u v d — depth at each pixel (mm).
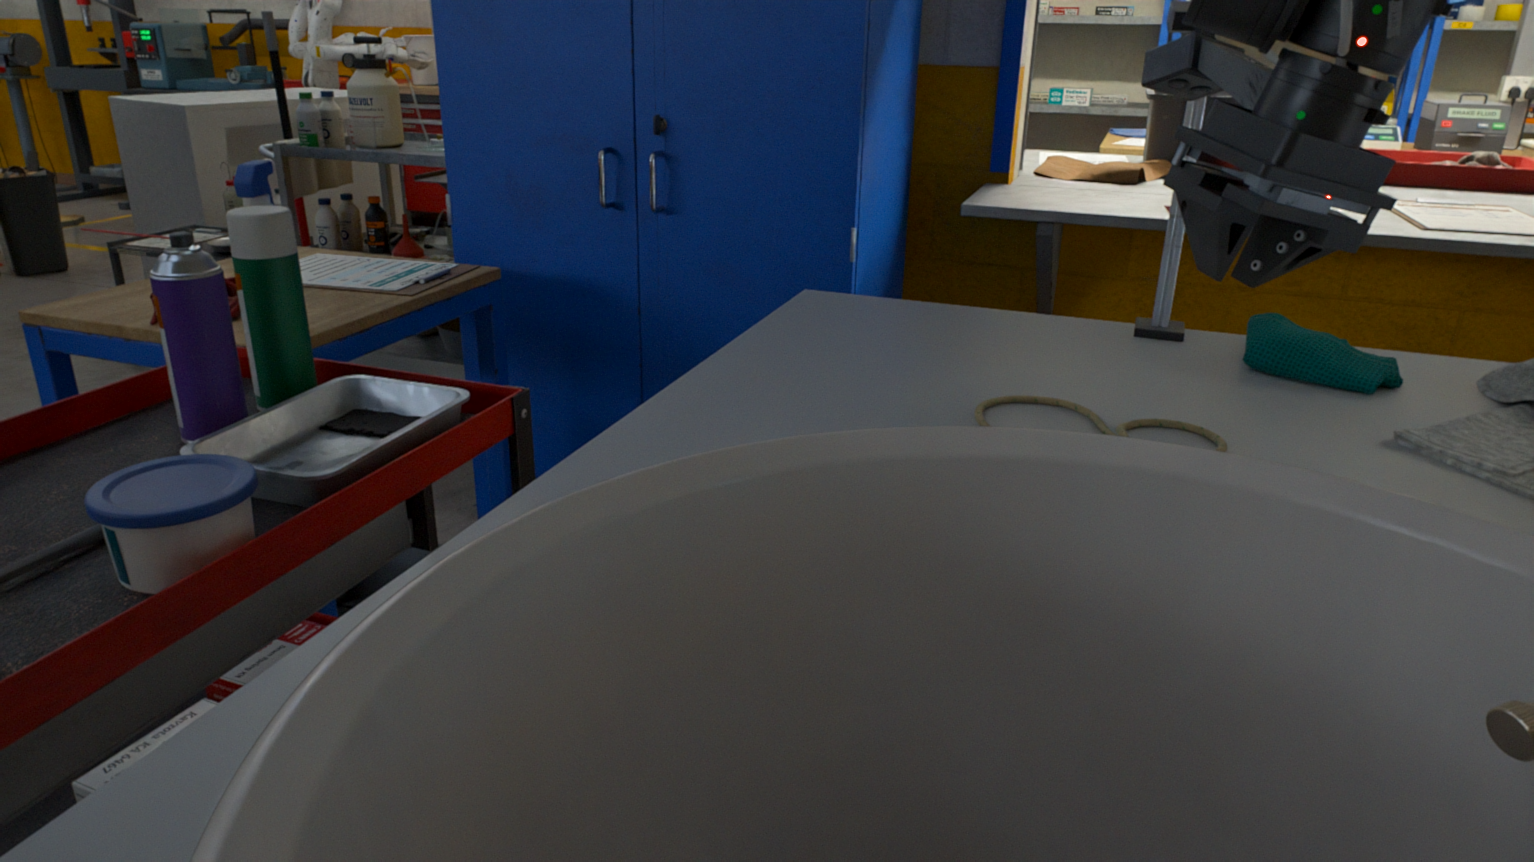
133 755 1110
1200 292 2089
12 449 1044
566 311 2096
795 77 1777
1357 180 553
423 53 5883
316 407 1120
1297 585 266
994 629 300
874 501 286
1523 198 2074
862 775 312
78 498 957
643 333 2051
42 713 660
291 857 146
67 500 953
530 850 239
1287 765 277
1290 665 271
